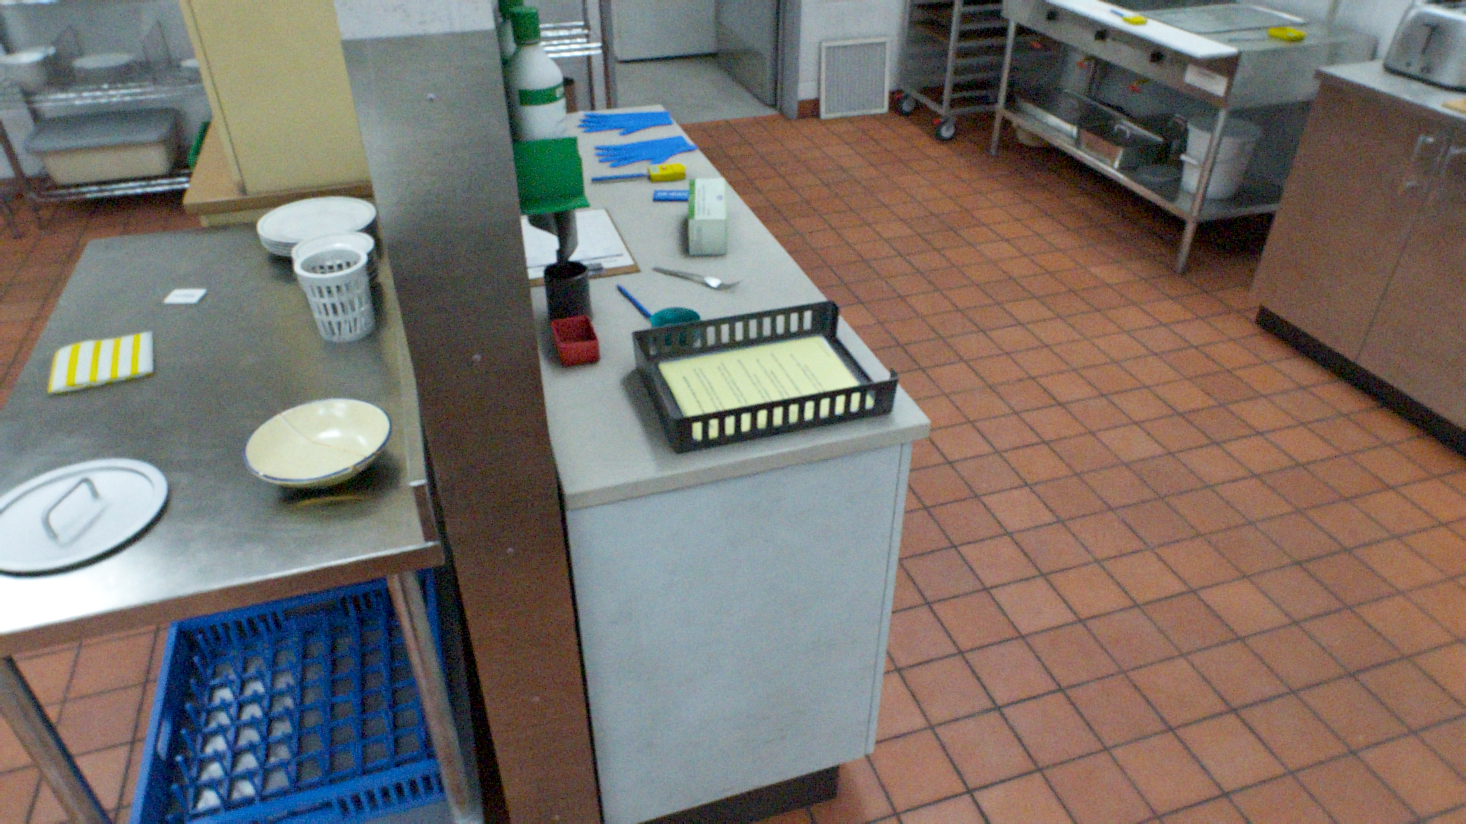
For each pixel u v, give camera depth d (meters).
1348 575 2.456
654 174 2.214
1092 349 3.365
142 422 1.511
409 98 0.956
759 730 1.737
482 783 1.963
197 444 1.463
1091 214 4.324
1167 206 3.807
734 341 1.601
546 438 1.221
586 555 1.388
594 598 1.438
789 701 1.719
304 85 2.080
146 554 1.266
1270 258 3.321
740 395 1.485
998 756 2.017
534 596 1.357
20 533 1.296
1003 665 2.215
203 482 1.388
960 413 3.044
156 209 4.354
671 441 1.382
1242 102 3.434
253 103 2.068
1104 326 3.498
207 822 1.565
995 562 2.492
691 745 1.698
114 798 1.936
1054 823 1.893
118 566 1.247
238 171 2.131
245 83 2.043
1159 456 2.863
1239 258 3.957
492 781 1.967
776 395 1.485
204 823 1.564
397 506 1.345
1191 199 3.821
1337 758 2.016
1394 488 2.742
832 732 1.810
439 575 2.168
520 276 1.093
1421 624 2.321
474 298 1.090
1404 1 3.376
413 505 1.347
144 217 4.281
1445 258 2.745
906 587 2.418
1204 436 2.945
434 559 1.301
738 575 1.507
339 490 1.373
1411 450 2.889
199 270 1.942
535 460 1.234
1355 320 3.052
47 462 1.426
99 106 4.356
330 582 1.269
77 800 1.391
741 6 5.706
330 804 1.687
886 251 4.010
